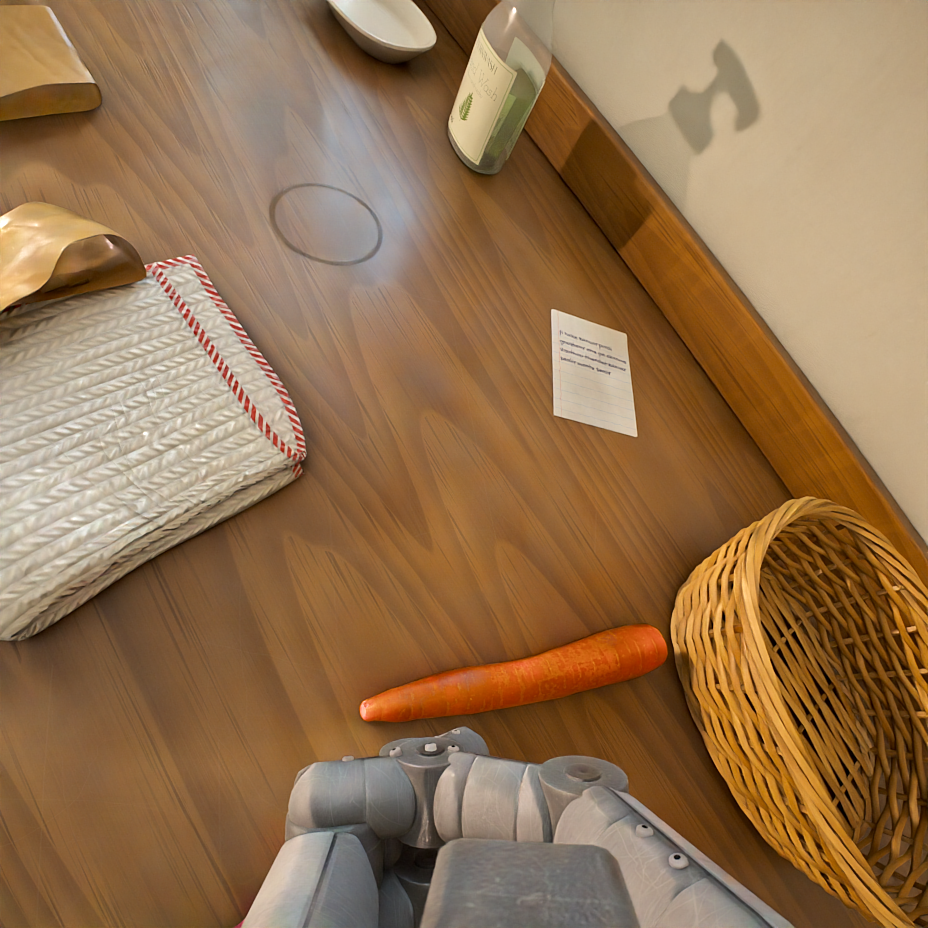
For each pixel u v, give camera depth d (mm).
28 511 176
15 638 169
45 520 176
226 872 172
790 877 256
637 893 59
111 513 188
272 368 261
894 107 264
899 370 313
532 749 233
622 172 397
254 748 191
